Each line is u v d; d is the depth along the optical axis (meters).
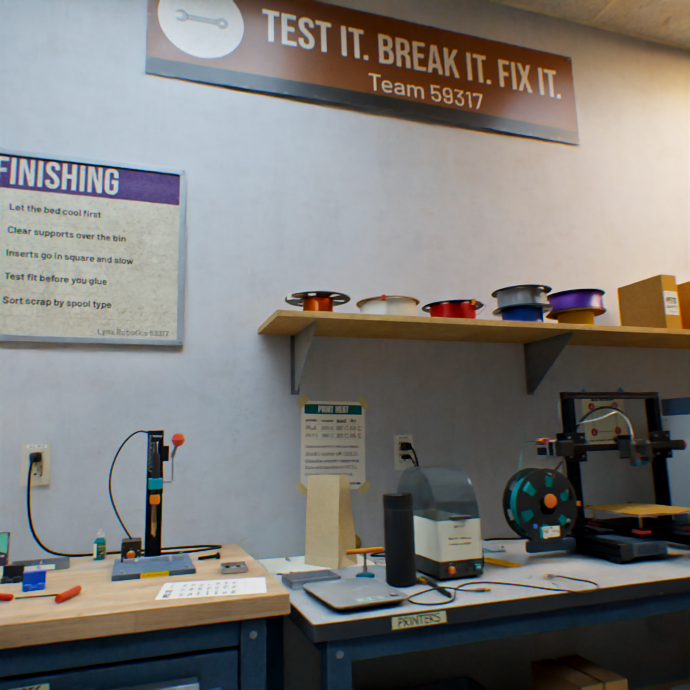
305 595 1.334
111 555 1.616
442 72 2.279
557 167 2.403
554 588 1.338
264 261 1.936
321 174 2.054
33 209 1.727
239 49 2.021
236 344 1.862
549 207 2.356
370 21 2.214
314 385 1.923
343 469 1.907
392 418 1.992
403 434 1.996
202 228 1.887
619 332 2.025
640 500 2.268
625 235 2.462
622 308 2.302
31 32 1.814
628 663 2.134
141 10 1.940
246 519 1.786
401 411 2.007
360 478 1.920
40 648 1.054
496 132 2.331
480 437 2.088
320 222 2.024
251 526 1.787
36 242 1.715
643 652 2.162
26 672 1.042
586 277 2.359
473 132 2.295
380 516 1.923
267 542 1.795
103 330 1.736
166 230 1.843
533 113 2.397
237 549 1.658
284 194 1.997
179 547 1.692
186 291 1.838
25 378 1.655
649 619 2.193
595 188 2.451
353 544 1.658
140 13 1.937
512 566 1.560
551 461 2.167
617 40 2.634
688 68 2.756
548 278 2.298
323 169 2.060
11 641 1.000
